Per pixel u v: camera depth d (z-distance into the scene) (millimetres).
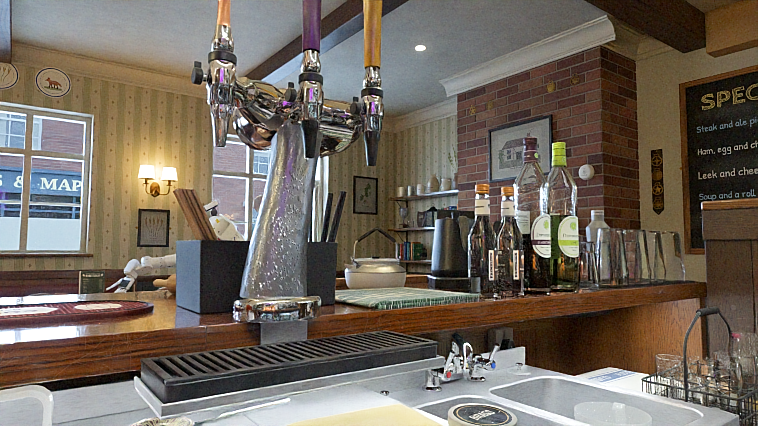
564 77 3693
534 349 1736
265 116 656
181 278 818
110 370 563
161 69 4383
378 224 5915
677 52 3531
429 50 3932
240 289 694
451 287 1218
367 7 713
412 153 5858
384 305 810
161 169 4499
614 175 3508
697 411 1020
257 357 597
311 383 562
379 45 714
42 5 3232
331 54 4024
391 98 5195
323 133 733
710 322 1512
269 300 656
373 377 612
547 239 1099
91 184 4164
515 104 4047
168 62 4217
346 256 5625
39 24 3509
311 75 641
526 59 3937
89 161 4259
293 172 698
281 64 3890
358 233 5739
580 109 3575
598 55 3481
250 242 703
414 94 5056
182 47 3899
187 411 481
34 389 444
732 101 3237
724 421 956
